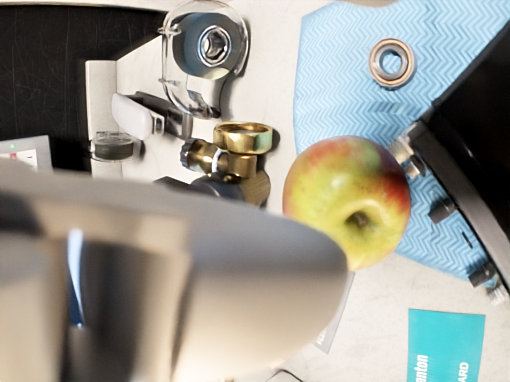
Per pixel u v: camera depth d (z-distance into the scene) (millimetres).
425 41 143
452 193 81
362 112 187
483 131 72
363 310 212
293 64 223
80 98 473
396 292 189
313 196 148
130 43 506
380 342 202
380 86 173
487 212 74
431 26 138
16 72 398
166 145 392
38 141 404
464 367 149
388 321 196
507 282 69
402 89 163
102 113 487
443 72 140
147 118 310
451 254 155
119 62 473
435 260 163
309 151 160
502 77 64
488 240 74
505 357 128
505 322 129
